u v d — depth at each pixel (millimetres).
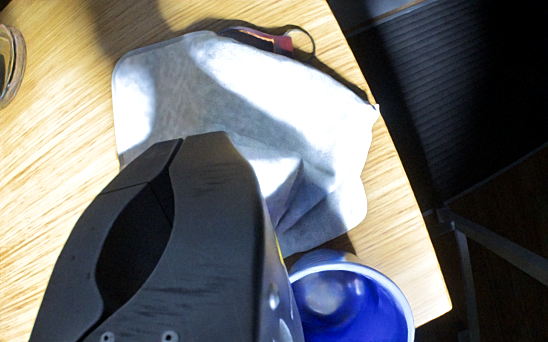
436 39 1042
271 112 235
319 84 226
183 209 100
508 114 1032
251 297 76
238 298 76
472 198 1065
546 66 1003
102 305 80
